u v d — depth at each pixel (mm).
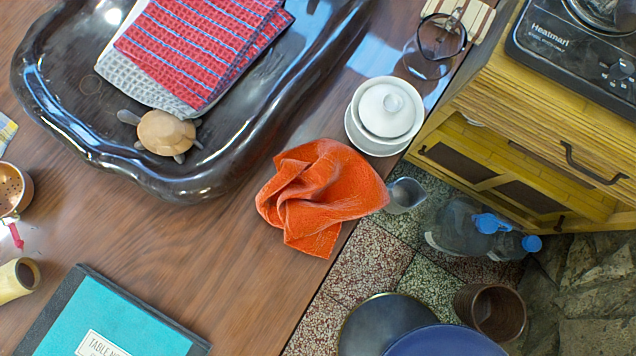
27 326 424
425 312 1146
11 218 451
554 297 1013
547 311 1019
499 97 647
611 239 912
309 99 501
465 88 677
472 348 695
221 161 420
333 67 493
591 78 518
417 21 535
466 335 706
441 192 1258
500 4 845
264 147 441
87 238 449
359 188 465
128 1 476
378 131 427
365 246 1208
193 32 442
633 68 505
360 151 487
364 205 448
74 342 411
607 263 891
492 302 1168
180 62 432
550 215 1075
